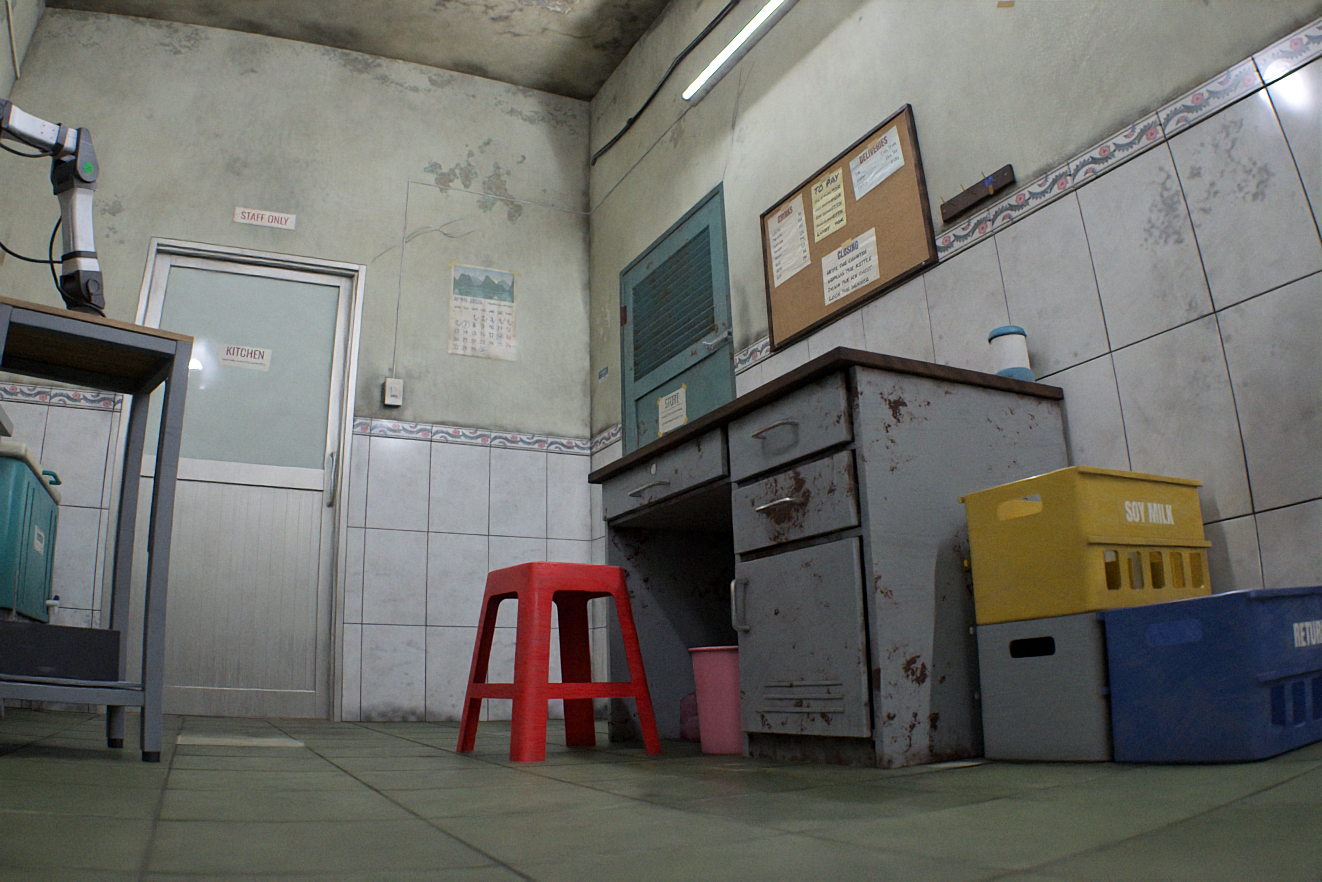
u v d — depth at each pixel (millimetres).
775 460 1777
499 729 2968
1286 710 1038
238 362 3581
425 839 876
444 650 3582
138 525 3247
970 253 2137
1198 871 540
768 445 1804
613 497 2429
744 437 1885
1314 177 1343
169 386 1657
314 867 711
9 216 3200
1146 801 861
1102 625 1292
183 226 3532
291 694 3332
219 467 3432
